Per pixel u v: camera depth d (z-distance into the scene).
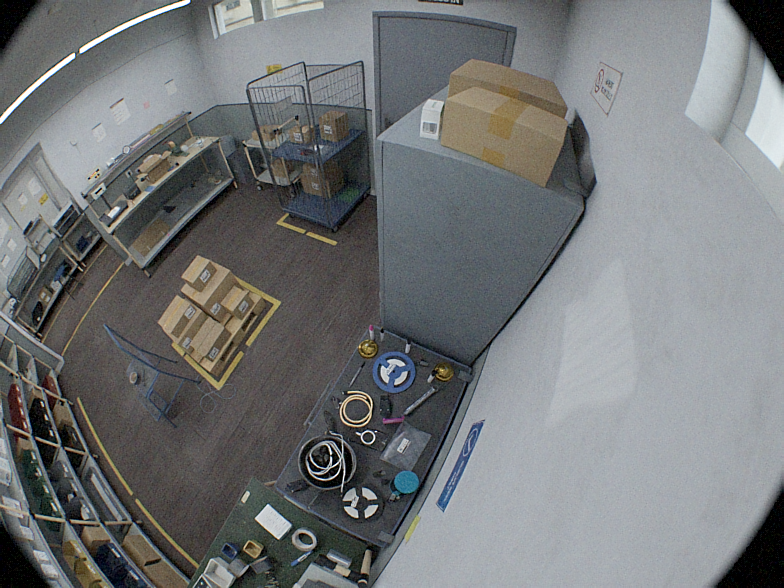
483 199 0.551
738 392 0.050
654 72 0.173
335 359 2.120
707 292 0.107
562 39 1.071
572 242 0.498
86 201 1.814
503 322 0.851
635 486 0.106
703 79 0.076
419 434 0.958
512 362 0.631
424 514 0.622
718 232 0.098
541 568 0.131
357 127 2.558
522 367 0.540
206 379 1.981
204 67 2.462
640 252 0.230
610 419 0.186
